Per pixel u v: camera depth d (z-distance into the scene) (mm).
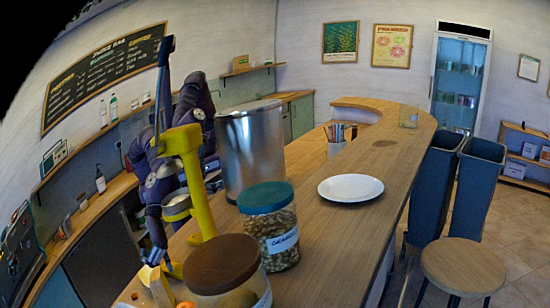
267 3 1981
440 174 1704
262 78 2847
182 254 800
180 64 1531
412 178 846
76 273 988
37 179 553
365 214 688
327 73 3005
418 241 2120
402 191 780
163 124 468
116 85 953
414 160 952
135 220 1695
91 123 926
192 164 538
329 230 638
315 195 745
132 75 1060
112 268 1309
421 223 2004
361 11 2272
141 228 1606
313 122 3564
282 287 516
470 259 1107
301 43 2679
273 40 2606
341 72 2978
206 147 1115
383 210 705
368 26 2441
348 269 556
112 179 1426
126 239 1386
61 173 832
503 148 1814
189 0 916
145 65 1114
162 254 663
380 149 1013
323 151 1383
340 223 658
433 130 1266
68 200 1023
